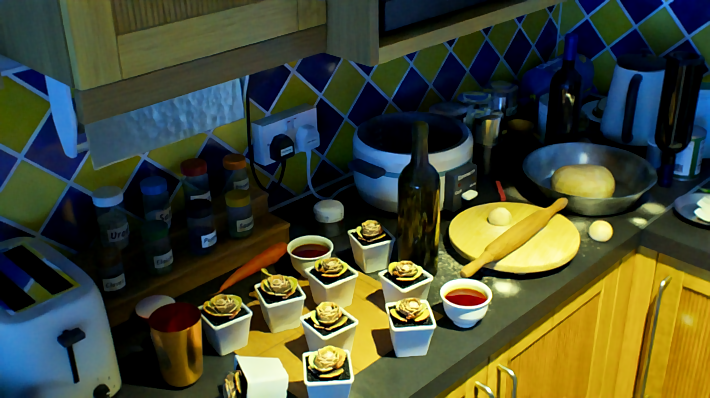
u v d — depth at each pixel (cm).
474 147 190.4
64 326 114.4
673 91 173.0
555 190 171.8
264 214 167.6
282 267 158.1
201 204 150.4
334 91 181.2
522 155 198.0
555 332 158.9
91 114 105.5
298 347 135.9
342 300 144.3
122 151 127.1
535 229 157.2
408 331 129.8
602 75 233.6
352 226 171.8
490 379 144.9
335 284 140.8
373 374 129.8
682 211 175.0
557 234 160.0
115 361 123.7
